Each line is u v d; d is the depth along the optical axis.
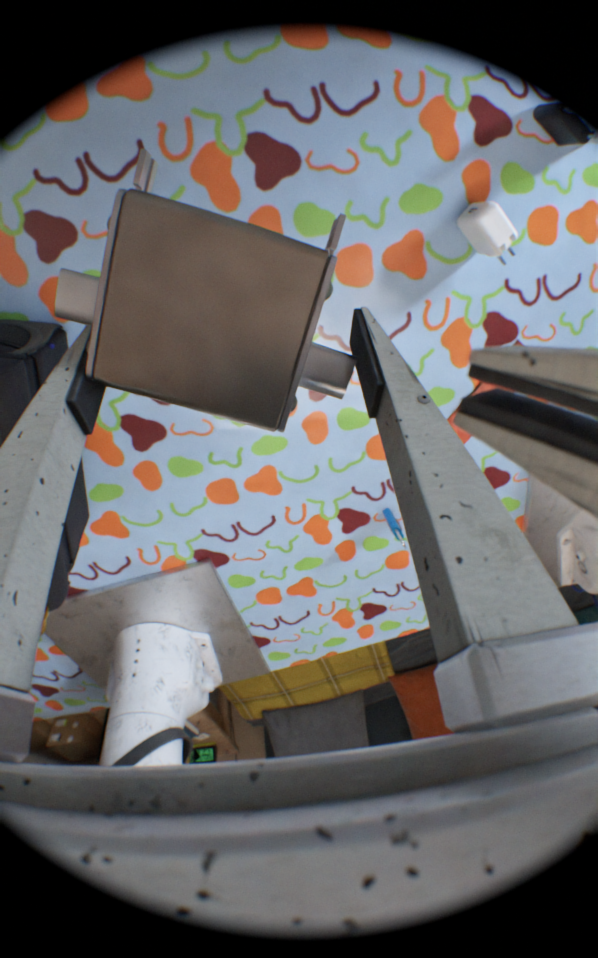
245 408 0.098
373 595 0.675
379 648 1.480
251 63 0.283
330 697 1.618
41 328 0.341
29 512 0.070
